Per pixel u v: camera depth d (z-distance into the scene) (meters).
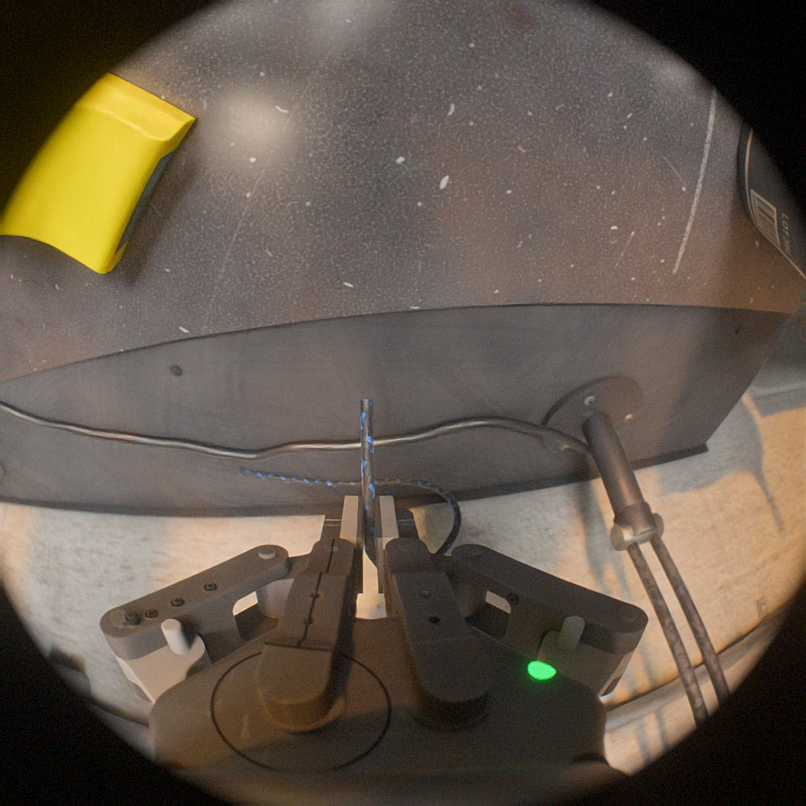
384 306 0.168
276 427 0.229
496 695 0.053
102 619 0.057
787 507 0.265
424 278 0.159
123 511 0.297
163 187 0.110
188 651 0.064
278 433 0.234
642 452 0.312
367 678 0.059
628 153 0.114
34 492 0.281
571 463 0.305
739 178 0.110
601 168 0.121
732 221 0.133
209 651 0.073
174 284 0.143
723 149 0.103
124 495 0.285
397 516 0.139
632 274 0.161
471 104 0.103
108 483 0.268
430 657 0.056
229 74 0.083
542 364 0.210
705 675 0.169
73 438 0.218
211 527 0.300
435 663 0.054
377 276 0.156
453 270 0.157
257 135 0.104
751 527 0.262
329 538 0.111
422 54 0.088
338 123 0.105
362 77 0.093
